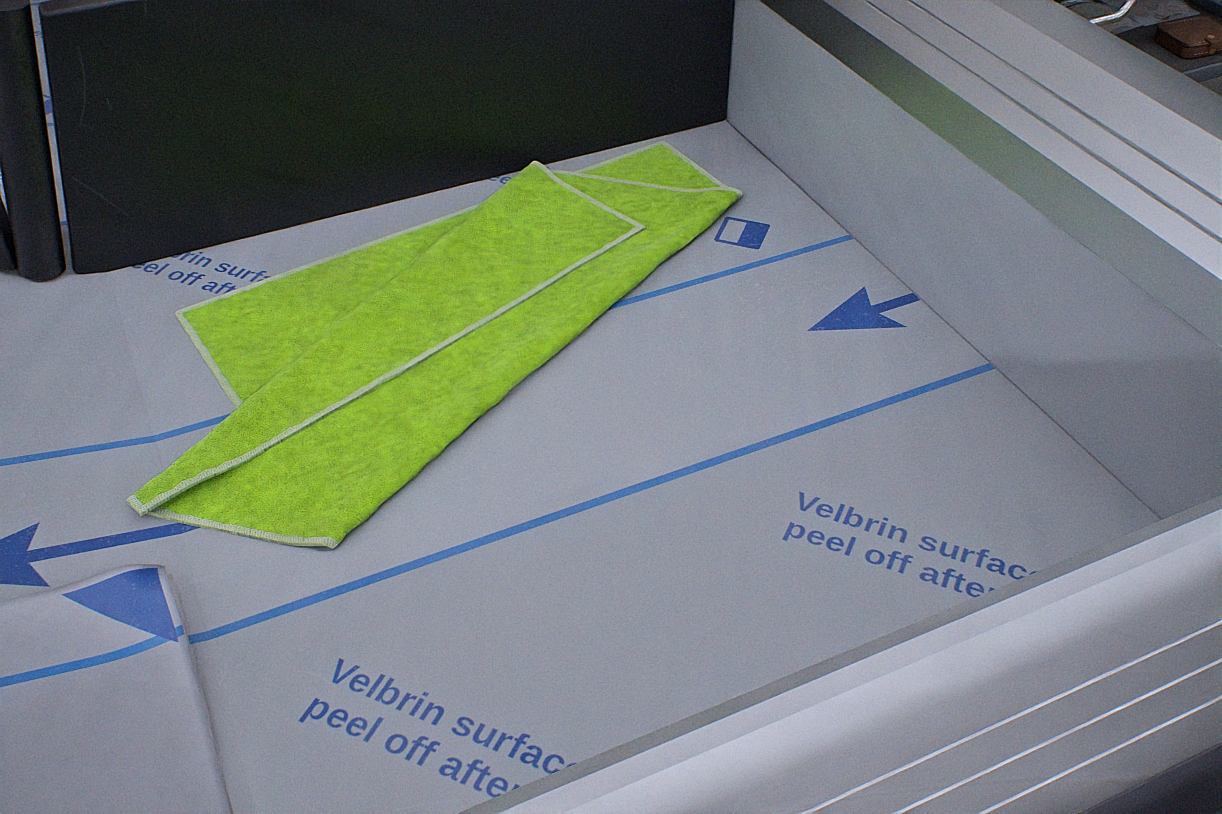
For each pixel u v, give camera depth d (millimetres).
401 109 840
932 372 740
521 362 731
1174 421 622
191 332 769
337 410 710
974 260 734
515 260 817
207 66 763
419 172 877
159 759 538
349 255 830
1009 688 353
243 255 835
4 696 551
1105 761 379
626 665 581
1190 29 1635
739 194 873
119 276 818
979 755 356
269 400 707
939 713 345
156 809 519
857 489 667
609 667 580
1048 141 651
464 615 604
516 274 805
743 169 916
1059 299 675
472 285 796
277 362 746
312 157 833
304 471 673
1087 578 365
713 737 325
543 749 547
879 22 758
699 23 902
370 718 560
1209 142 586
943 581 619
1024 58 673
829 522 649
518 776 537
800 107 865
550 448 692
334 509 647
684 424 707
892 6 753
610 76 897
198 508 655
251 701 567
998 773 361
